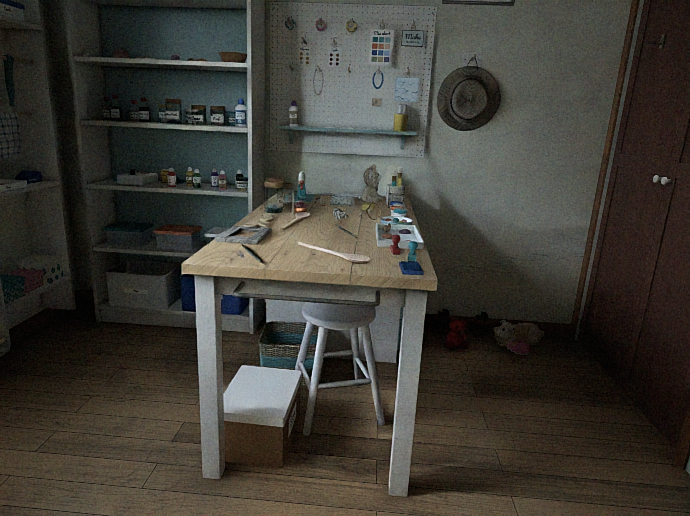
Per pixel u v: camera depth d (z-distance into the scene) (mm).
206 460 1621
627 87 2421
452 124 2591
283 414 1666
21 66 2342
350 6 2473
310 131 2658
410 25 2475
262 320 2903
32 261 2462
